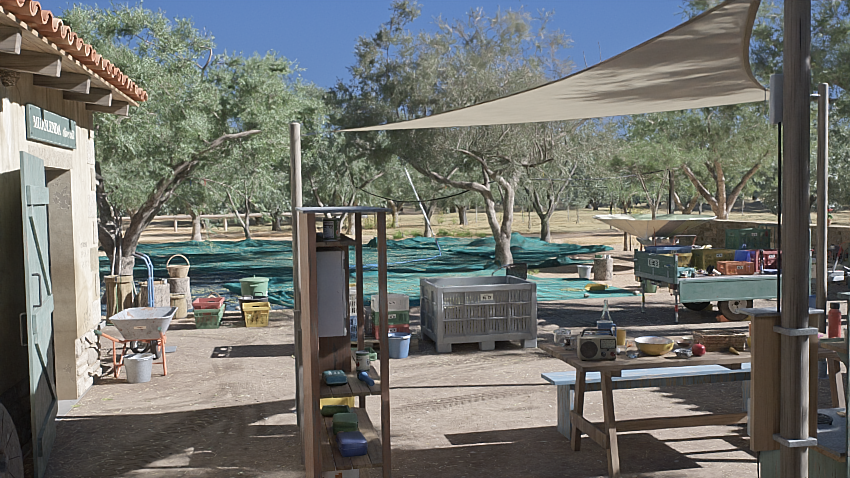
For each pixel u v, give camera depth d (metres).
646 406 6.951
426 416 6.758
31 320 5.077
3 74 5.538
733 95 6.209
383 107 18.880
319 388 3.980
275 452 5.879
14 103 5.839
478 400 7.249
